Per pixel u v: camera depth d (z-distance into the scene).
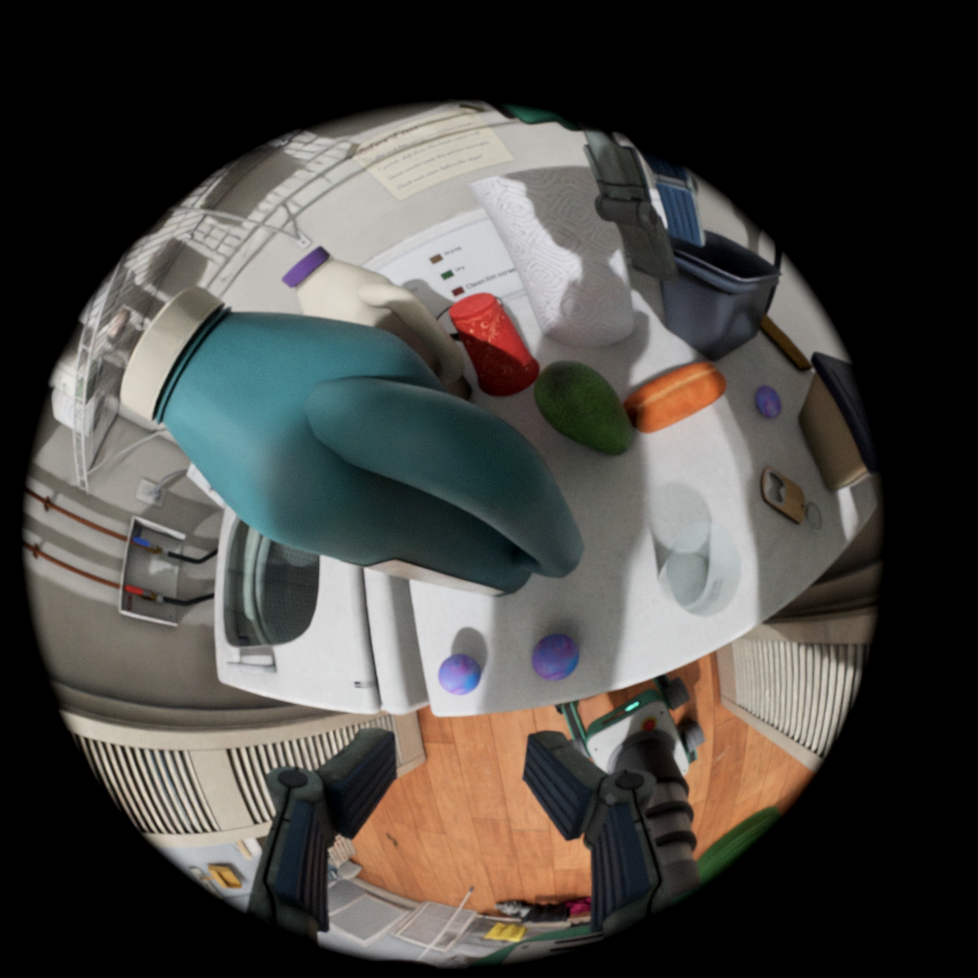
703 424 0.180
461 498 0.057
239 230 0.156
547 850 0.633
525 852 0.669
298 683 0.318
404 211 0.262
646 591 0.182
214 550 0.671
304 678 0.314
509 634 0.225
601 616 0.195
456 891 0.628
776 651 0.282
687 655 0.150
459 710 0.223
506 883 0.581
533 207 0.105
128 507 0.399
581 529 0.221
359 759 0.057
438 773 1.026
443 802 0.955
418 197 0.232
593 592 0.203
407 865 0.830
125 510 0.387
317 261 0.128
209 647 0.576
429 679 0.245
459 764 1.003
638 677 0.166
